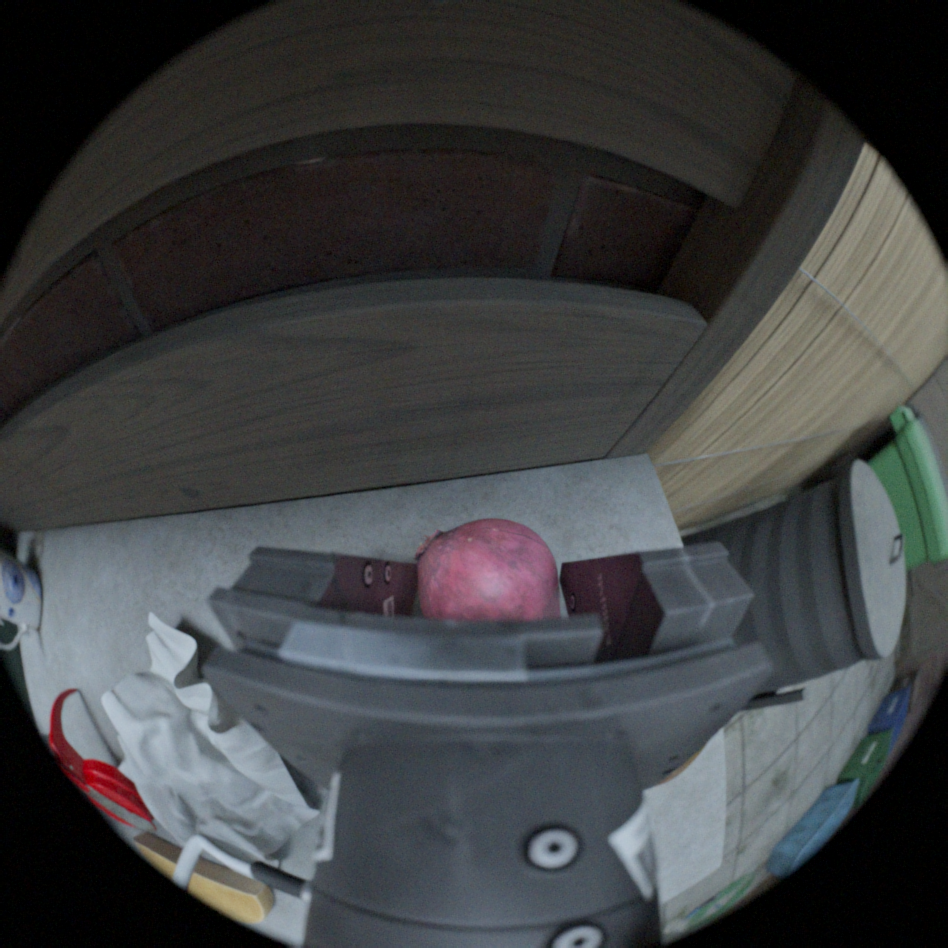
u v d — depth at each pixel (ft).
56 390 0.232
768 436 1.452
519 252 0.492
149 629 0.482
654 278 0.562
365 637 0.170
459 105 0.195
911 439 1.252
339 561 0.247
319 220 0.361
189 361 0.311
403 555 0.682
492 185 0.375
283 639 0.185
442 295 0.367
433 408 0.533
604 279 0.559
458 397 0.522
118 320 0.320
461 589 0.454
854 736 2.093
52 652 0.284
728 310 0.423
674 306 0.451
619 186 0.380
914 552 1.175
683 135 0.211
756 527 2.286
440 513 0.734
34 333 0.177
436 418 0.559
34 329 0.171
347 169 0.304
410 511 0.727
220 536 0.628
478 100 0.191
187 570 0.575
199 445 0.452
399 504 0.730
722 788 0.448
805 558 1.572
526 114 0.210
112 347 0.354
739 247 0.338
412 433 0.582
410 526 0.712
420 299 0.359
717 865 0.270
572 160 0.345
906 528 1.342
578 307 0.401
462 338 0.416
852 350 0.752
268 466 0.563
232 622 0.185
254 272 0.393
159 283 0.319
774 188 0.222
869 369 0.936
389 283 0.369
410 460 0.662
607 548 0.746
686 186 0.370
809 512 1.712
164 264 0.298
